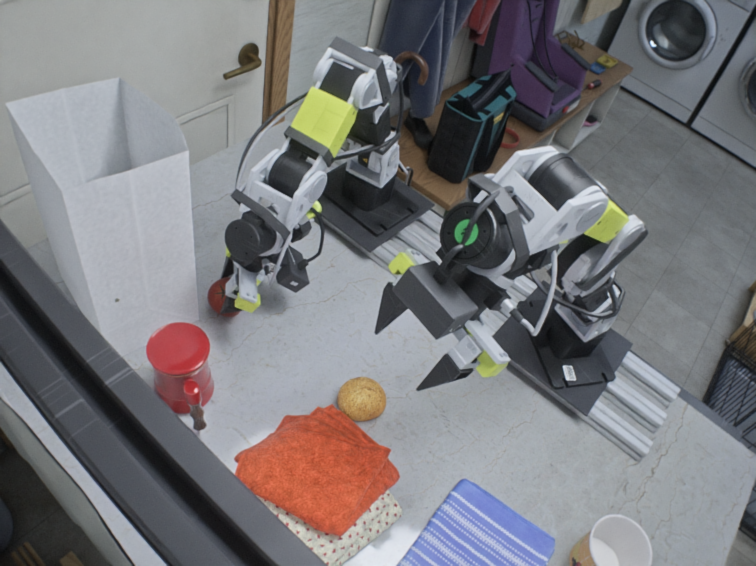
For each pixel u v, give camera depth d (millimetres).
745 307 2544
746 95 3202
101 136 815
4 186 1092
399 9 1678
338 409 883
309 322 979
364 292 1044
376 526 757
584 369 959
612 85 2759
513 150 2170
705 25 3161
